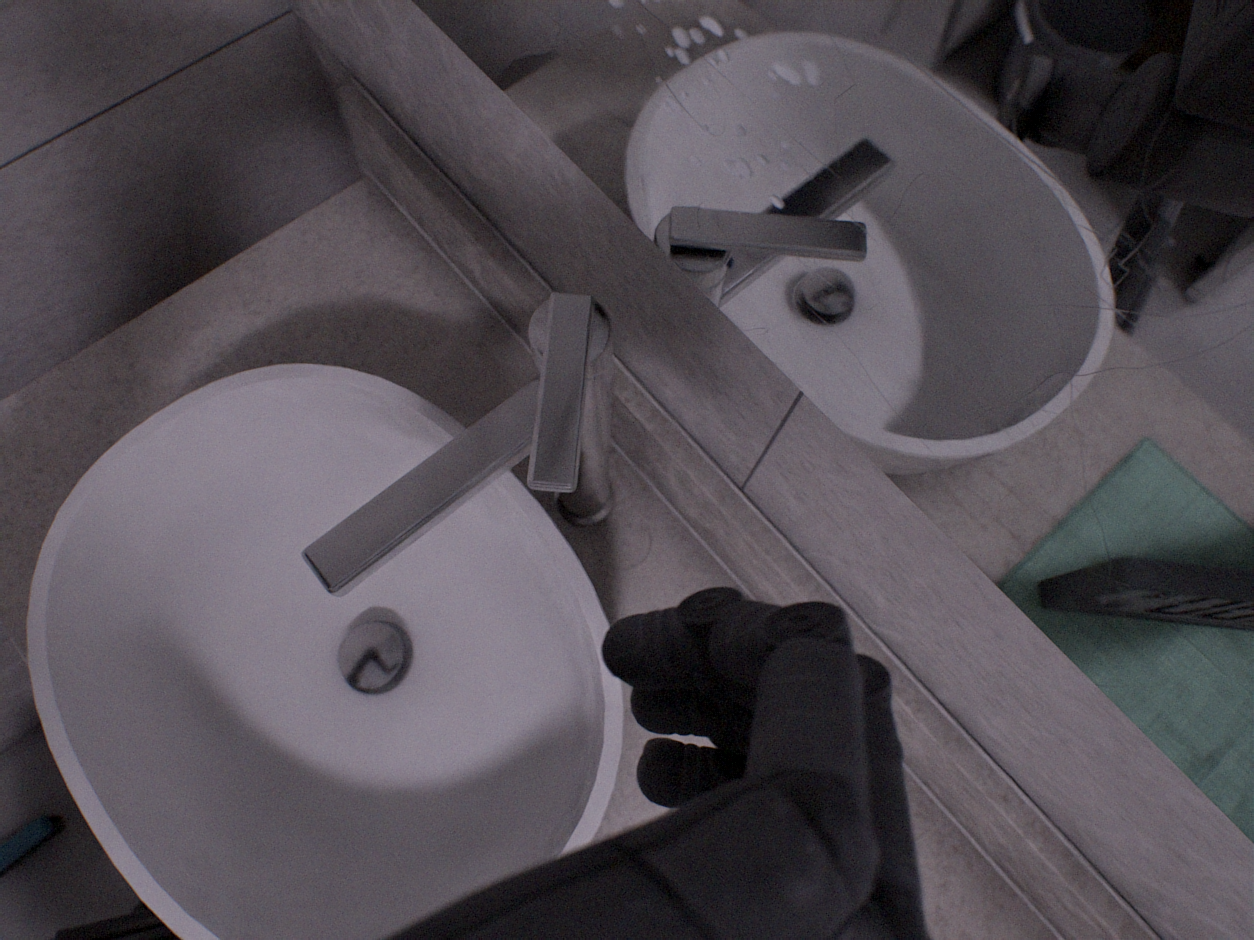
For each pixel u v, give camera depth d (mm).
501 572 579
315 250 691
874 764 107
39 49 546
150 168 672
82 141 615
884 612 465
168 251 751
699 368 449
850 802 79
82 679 467
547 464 318
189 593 561
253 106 694
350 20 545
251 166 741
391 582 580
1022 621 343
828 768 83
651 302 443
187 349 655
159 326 661
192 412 504
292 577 577
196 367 650
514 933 65
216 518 573
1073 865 461
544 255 540
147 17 579
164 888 413
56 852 1233
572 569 476
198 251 775
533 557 546
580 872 71
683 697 156
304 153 772
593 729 492
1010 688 396
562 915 67
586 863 72
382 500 377
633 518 623
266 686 551
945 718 486
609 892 68
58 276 691
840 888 71
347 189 714
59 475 615
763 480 484
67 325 736
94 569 495
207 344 657
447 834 522
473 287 683
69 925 1202
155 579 543
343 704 551
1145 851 393
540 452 319
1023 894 544
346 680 555
